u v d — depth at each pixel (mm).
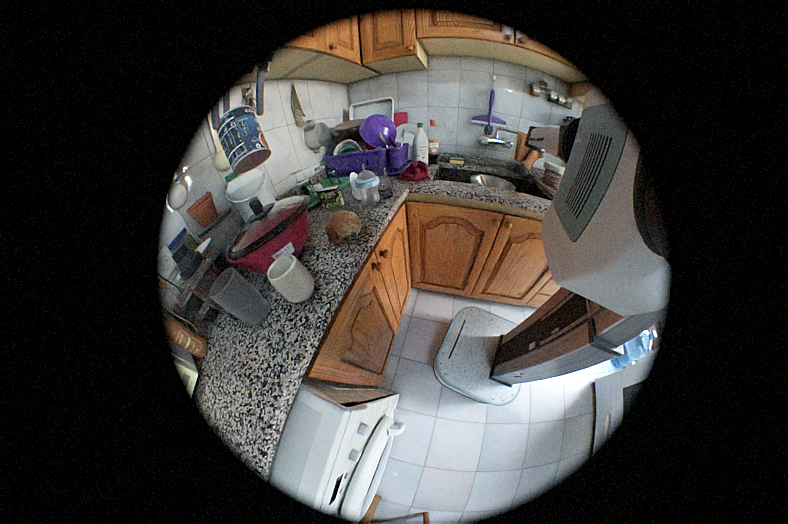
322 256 349
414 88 659
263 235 210
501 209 624
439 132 853
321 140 620
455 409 746
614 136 58
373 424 340
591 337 204
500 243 732
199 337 156
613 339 169
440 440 628
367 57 386
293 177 616
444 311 1200
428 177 679
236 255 193
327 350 303
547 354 338
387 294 681
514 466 436
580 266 143
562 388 699
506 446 543
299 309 254
